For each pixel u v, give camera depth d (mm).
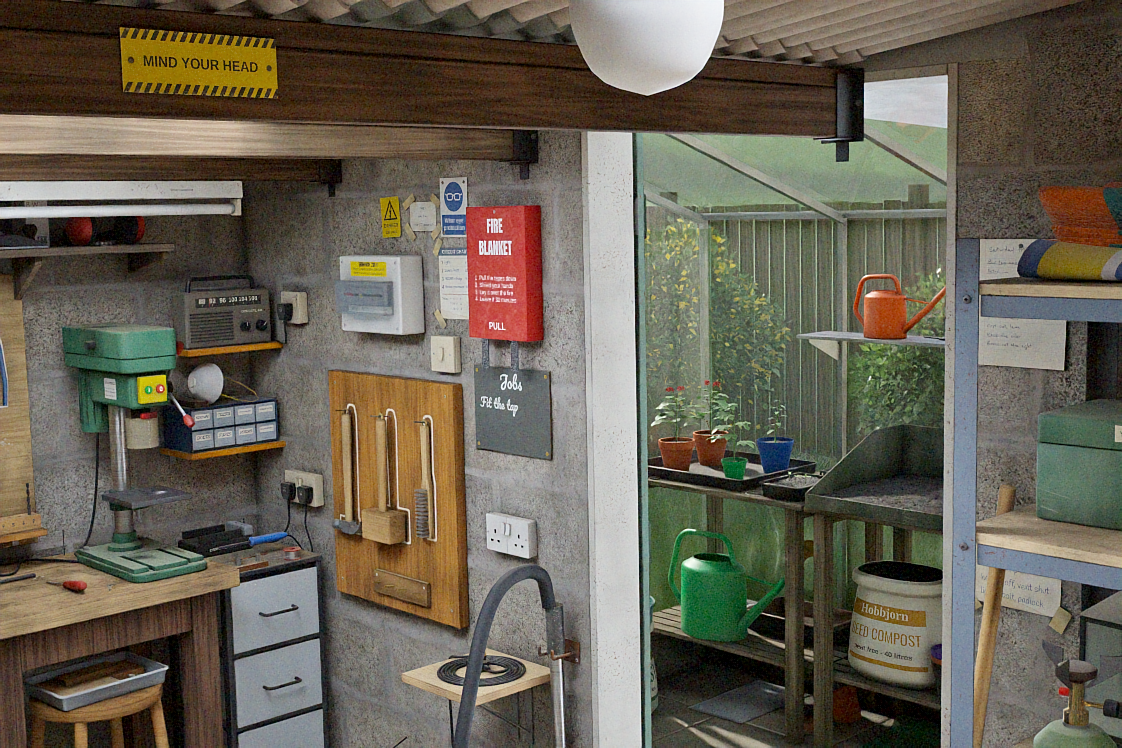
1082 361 2254
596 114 2075
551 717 3271
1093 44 2189
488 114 1932
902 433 4791
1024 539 1880
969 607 1943
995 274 2344
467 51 1903
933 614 4330
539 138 3114
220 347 3810
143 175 3309
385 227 3548
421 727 3646
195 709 3517
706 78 2240
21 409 3572
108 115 1574
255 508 4132
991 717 2432
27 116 2353
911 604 4335
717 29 543
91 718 3276
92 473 3778
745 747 4589
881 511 4236
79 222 3512
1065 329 2264
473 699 2896
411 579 3545
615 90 2098
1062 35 2224
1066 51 2221
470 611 3453
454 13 1870
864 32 2274
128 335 3374
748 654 4763
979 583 2422
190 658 3510
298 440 3936
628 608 3197
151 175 3323
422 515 3472
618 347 3115
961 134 2368
